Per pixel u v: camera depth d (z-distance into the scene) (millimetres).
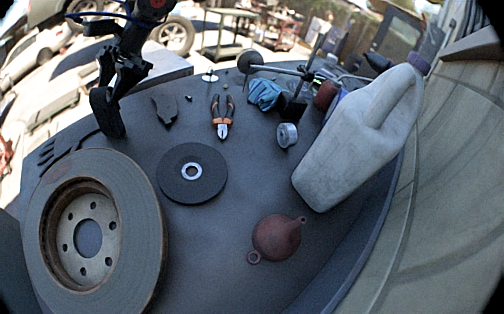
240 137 373
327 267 221
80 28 1382
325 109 497
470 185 64
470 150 80
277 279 220
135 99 392
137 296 133
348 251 210
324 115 500
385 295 93
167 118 352
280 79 586
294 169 349
